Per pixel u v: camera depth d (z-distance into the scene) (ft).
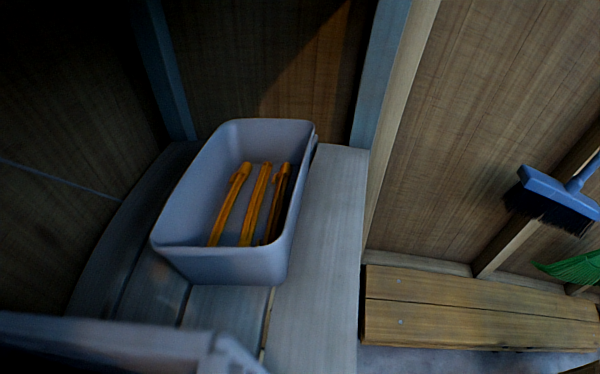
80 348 0.222
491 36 0.874
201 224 0.846
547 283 3.519
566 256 2.919
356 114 1.151
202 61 0.845
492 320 2.711
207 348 0.258
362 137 1.296
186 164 1.006
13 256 0.390
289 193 1.073
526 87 1.144
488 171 1.857
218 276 0.756
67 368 0.455
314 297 0.913
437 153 1.725
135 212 0.822
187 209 0.728
